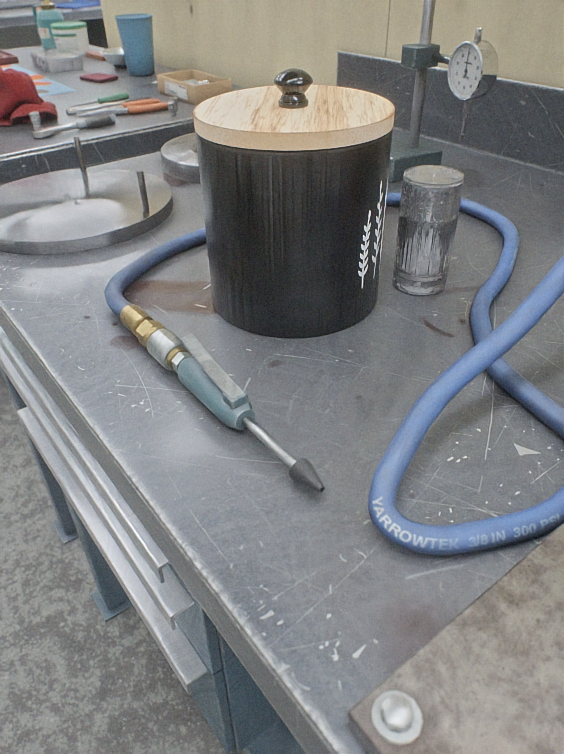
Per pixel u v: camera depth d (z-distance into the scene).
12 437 1.685
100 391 0.426
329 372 0.438
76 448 0.558
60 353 0.466
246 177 0.404
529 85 0.765
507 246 0.573
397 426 0.389
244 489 0.348
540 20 0.732
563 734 0.226
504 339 0.353
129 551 0.546
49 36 1.719
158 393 0.423
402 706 0.229
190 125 1.063
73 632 1.208
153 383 0.432
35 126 0.957
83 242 0.611
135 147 1.020
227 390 0.376
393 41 0.918
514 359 0.447
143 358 0.458
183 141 0.853
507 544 0.313
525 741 0.225
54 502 1.325
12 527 1.427
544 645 0.254
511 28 0.764
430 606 0.285
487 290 0.503
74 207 0.674
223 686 0.589
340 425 0.391
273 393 0.420
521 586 0.277
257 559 0.309
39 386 0.635
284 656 0.267
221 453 0.372
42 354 0.465
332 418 0.397
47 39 1.725
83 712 1.083
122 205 0.676
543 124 0.770
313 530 0.323
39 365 0.477
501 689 0.240
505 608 0.269
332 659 0.265
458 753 0.222
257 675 0.292
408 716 0.226
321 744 0.249
